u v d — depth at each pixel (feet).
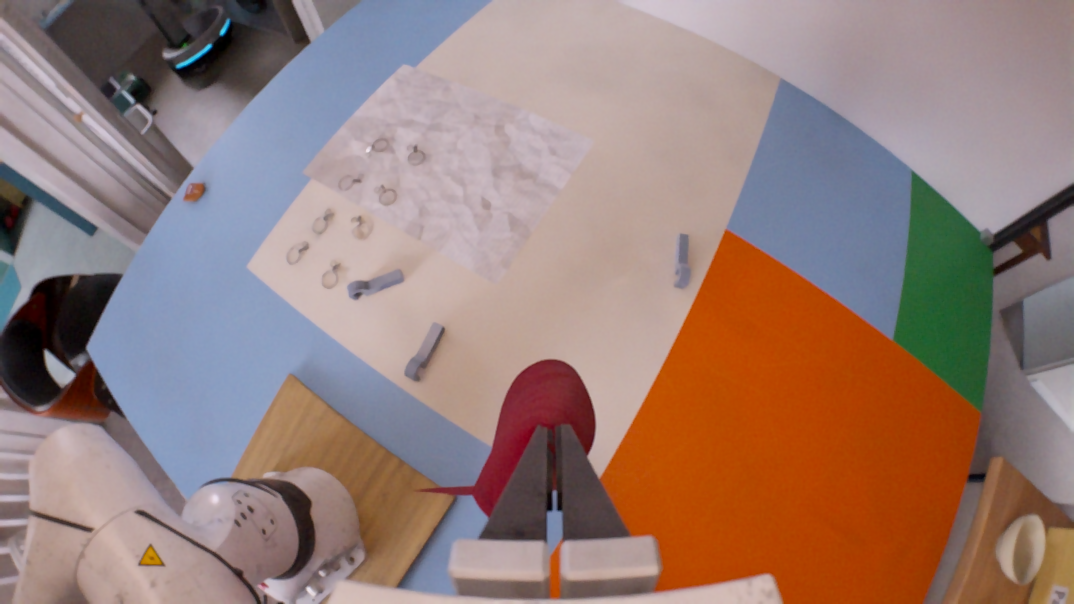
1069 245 2.778
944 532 1.560
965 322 1.980
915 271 2.097
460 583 0.302
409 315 2.028
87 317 3.153
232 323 2.014
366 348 1.977
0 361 2.020
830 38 2.043
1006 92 1.364
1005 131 1.534
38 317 2.668
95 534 0.518
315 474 1.680
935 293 2.048
